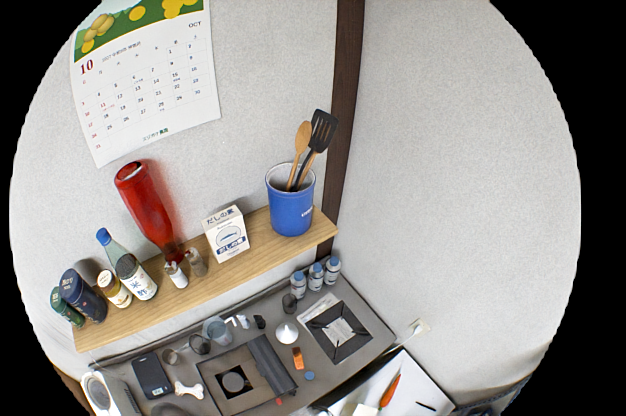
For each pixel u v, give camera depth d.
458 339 0.634
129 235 0.530
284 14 0.402
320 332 0.993
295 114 0.608
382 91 0.585
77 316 0.403
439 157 0.523
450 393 0.709
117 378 0.714
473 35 0.275
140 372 0.765
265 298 1.115
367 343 0.950
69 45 0.153
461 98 0.397
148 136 0.421
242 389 0.789
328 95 0.623
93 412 0.508
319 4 0.415
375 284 1.001
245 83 0.478
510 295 0.418
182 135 0.472
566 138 0.158
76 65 0.212
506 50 0.220
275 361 0.827
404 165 0.637
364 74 0.606
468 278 0.553
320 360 0.905
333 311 1.064
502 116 0.323
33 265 0.322
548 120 0.206
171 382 0.779
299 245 0.656
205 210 0.639
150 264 0.597
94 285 0.524
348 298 1.113
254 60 0.450
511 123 0.309
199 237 0.670
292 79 0.533
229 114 0.507
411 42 0.426
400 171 0.660
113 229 0.489
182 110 0.433
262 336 0.904
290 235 0.669
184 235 0.646
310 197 0.604
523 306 0.372
